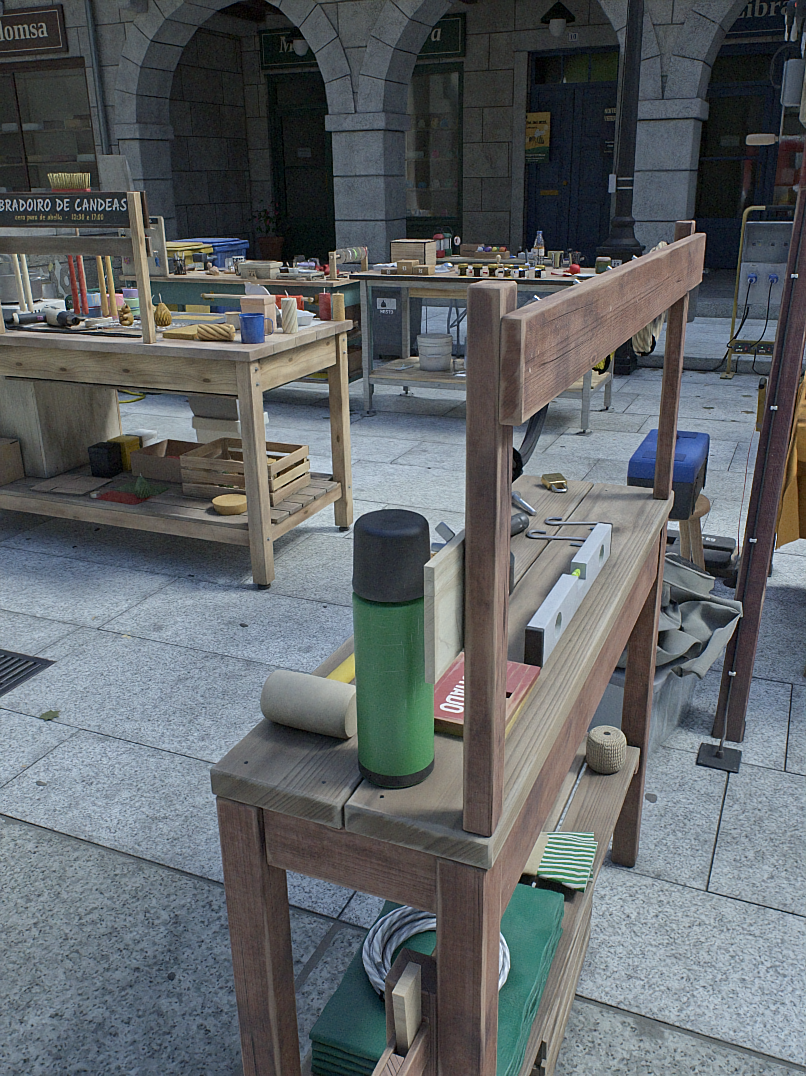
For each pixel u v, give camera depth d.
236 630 3.078
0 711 2.624
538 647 1.116
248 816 0.946
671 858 2.020
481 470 0.725
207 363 3.165
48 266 8.591
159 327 3.410
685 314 1.601
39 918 1.883
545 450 5.058
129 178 6.850
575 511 1.657
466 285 5.319
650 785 2.263
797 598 3.245
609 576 1.386
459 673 1.085
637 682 1.844
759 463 2.458
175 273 6.246
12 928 1.858
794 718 2.530
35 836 2.120
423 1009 0.939
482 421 0.711
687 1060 1.560
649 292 1.134
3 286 3.681
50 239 3.262
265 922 0.991
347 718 0.972
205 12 10.845
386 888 0.917
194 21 10.927
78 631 3.088
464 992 0.908
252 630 3.076
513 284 0.694
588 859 1.528
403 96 10.298
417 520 0.847
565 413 5.824
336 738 0.996
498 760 0.828
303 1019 1.646
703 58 8.594
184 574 3.522
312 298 5.656
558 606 1.171
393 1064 0.898
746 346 6.676
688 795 2.224
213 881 1.980
